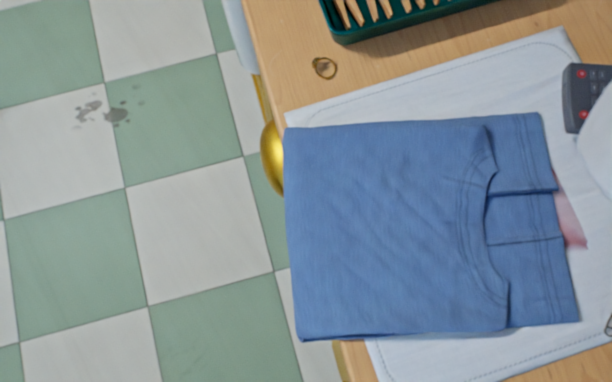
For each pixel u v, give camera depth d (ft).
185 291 4.552
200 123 4.969
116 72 5.136
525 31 1.802
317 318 1.536
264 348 4.409
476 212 1.615
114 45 5.216
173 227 4.706
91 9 5.334
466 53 1.785
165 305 4.525
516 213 1.624
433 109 1.731
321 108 1.742
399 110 1.733
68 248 4.679
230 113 4.988
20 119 5.027
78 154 4.916
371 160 1.653
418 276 1.554
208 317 4.489
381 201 1.618
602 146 0.833
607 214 1.623
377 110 1.734
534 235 1.597
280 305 4.500
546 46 1.781
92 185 4.832
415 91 1.749
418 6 1.834
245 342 4.426
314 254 1.574
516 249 1.584
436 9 1.713
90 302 4.548
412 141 1.664
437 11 1.745
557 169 1.666
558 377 1.503
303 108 1.743
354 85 1.764
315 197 1.620
